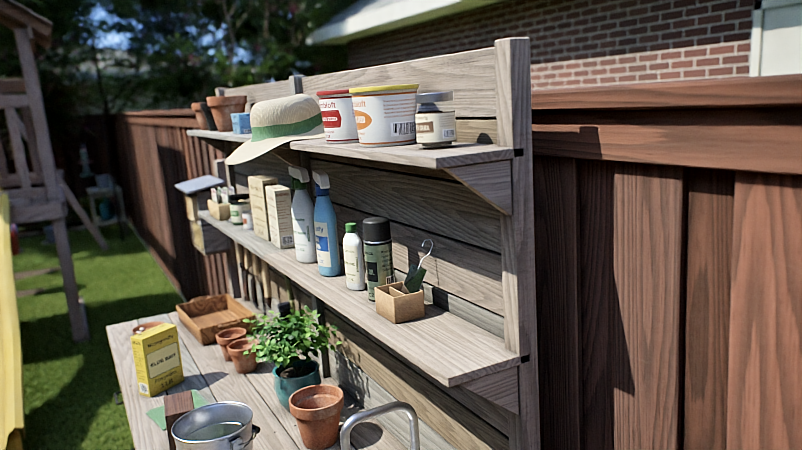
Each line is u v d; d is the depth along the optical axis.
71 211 11.303
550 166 1.262
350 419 1.363
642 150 1.037
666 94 0.954
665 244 1.050
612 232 1.170
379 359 1.805
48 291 6.877
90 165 11.334
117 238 9.454
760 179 0.890
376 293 1.417
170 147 5.577
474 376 1.115
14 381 3.626
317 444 1.754
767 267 0.901
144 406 2.100
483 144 1.175
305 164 2.057
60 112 9.560
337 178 1.873
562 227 1.259
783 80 0.803
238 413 1.682
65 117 10.055
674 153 0.985
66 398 4.276
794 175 0.849
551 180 1.266
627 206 1.108
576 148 1.167
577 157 1.169
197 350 2.544
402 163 1.110
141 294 6.559
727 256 0.972
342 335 2.045
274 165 2.414
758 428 0.955
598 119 1.110
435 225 1.405
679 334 1.060
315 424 1.728
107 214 9.721
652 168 1.050
